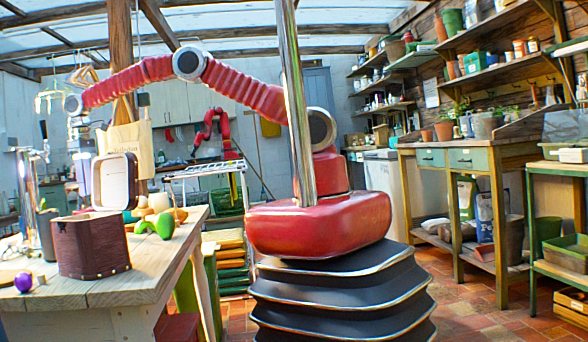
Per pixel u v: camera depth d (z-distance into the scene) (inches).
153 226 64.85
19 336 37.27
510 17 112.95
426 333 50.67
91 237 39.17
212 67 54.63
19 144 237.06
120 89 56.16
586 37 72.43
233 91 54.39
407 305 48.63
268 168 286.07
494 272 98.68
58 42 203.45
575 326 78.12
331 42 260.54
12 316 37.17
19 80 241.75
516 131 93.50
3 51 201.24
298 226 47.48
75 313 37.75
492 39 130.72
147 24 195.15
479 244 116.78
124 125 100.75
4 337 30.25
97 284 37.50
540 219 107.04
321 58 286.87
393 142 169.69
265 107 53.89
